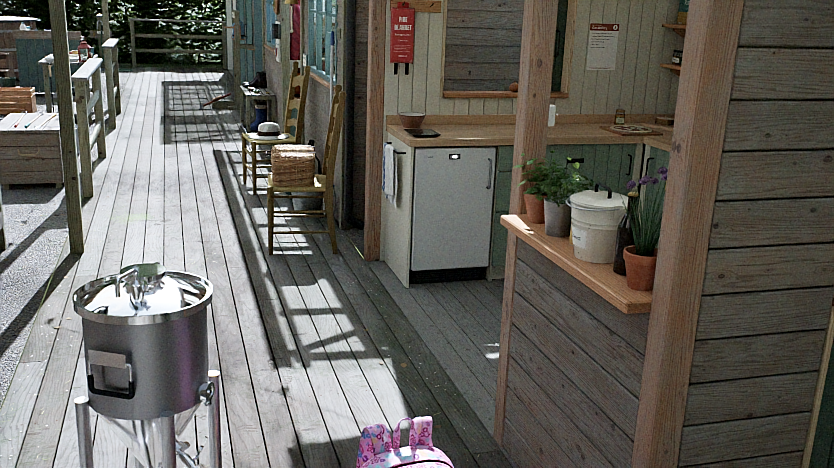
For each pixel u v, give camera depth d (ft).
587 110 18.200
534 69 9.301
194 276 8.249
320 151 22.738
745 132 6.548
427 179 15.741
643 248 7.281
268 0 33.240
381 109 16.892
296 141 23.073
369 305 15.294
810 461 7.975
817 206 6.952
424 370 12.750
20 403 11.305
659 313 6.979
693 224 6.653
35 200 21.590
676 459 7.303
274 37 29.077
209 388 7.884
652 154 16.555
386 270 17.229
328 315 14.754
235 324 14.203
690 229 6.659
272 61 32.530
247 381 12.175
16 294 15.169
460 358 13.206
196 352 7.715
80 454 7.821
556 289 8.921
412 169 15.599
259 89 32.950
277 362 12.828
